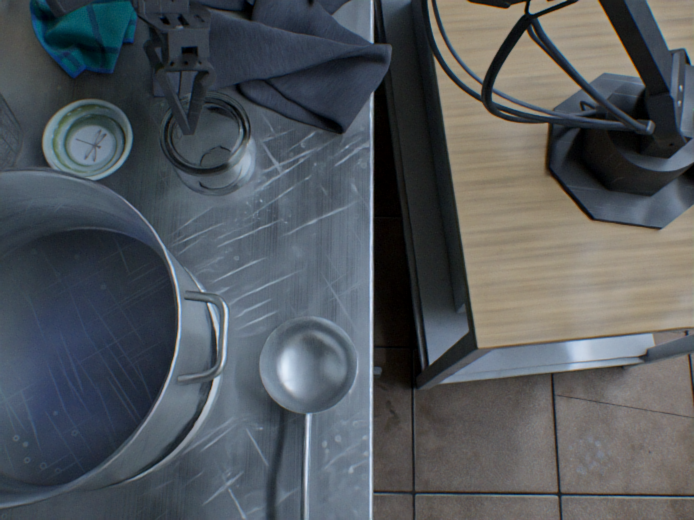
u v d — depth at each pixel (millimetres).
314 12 794
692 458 1470
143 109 794
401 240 1590
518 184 894
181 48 628
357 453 698
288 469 694
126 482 684
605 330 846
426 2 677
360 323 732
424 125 1498
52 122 764
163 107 795
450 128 914
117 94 799
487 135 912
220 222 760
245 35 783
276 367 710
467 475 1459
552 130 908
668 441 1479
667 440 1479
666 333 1538
